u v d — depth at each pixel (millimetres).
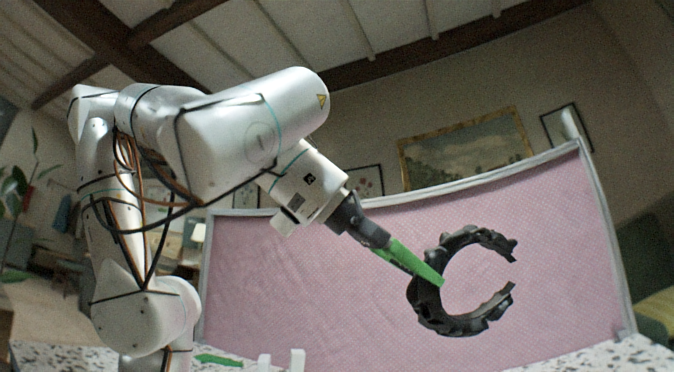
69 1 1618
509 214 601
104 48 1881
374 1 1856
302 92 329
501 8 1834
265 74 2529
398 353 472
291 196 321
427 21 1978
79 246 2913
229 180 224
